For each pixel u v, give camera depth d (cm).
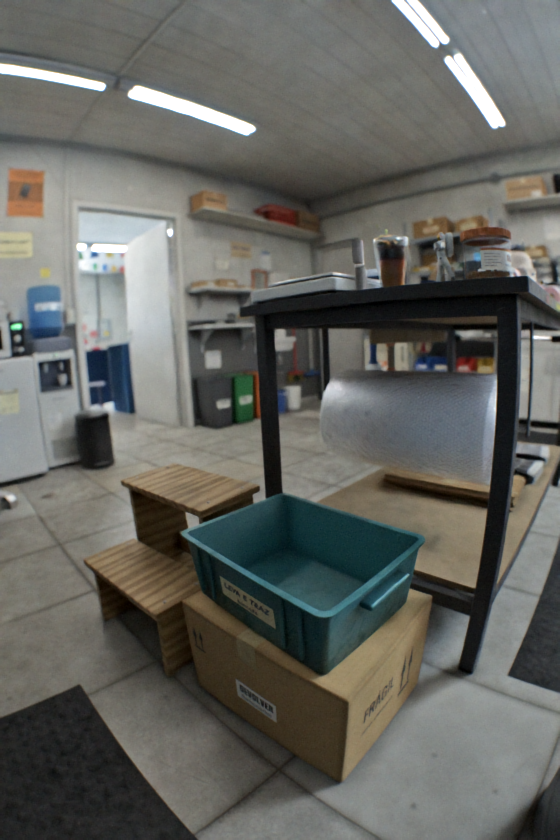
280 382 479.0
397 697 68.5
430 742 61.5
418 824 44.2
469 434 87.1
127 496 211.7
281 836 45.1
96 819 45.6
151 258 385.6
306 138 308.4
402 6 135.0
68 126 241.1
